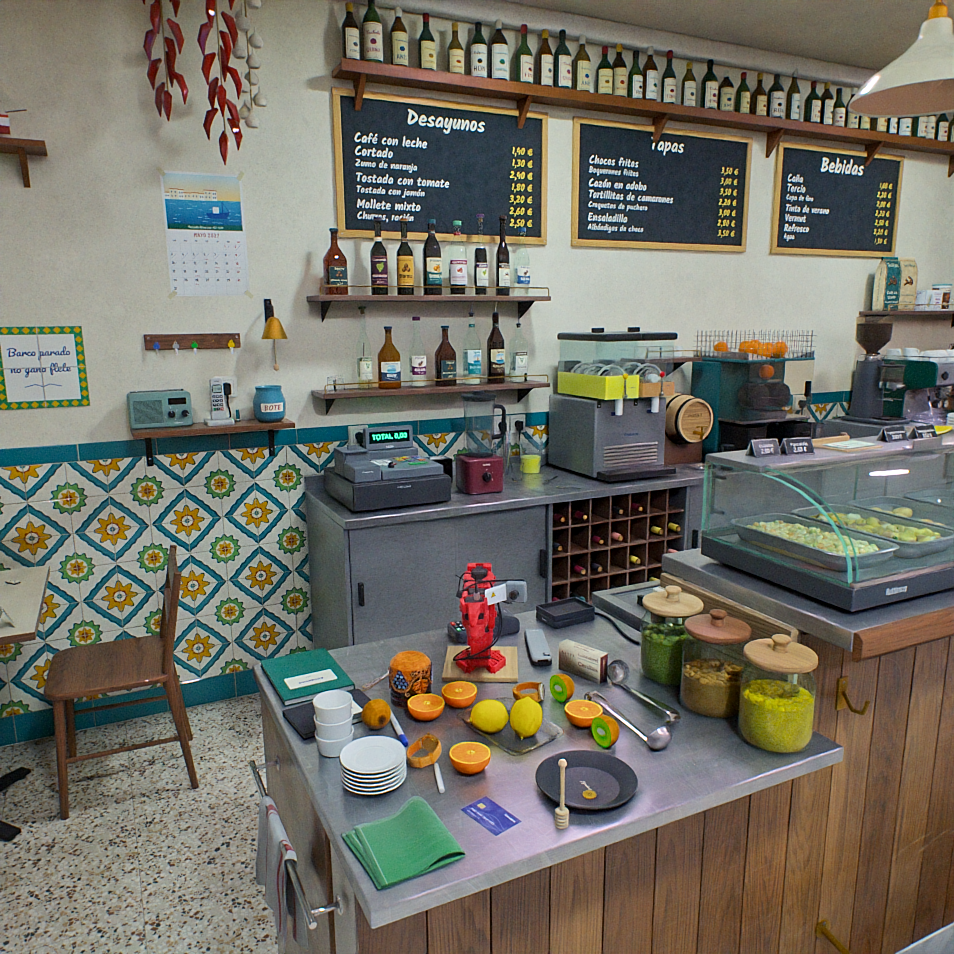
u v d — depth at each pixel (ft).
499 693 5.326
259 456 10.767
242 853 7.963
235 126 8.715
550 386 12.608
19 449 9.485
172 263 9.849
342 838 3.854
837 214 14.626
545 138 11.714
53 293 9.346
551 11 11.216
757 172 13.662
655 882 4.801
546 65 11.227
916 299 15.439
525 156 11.656
